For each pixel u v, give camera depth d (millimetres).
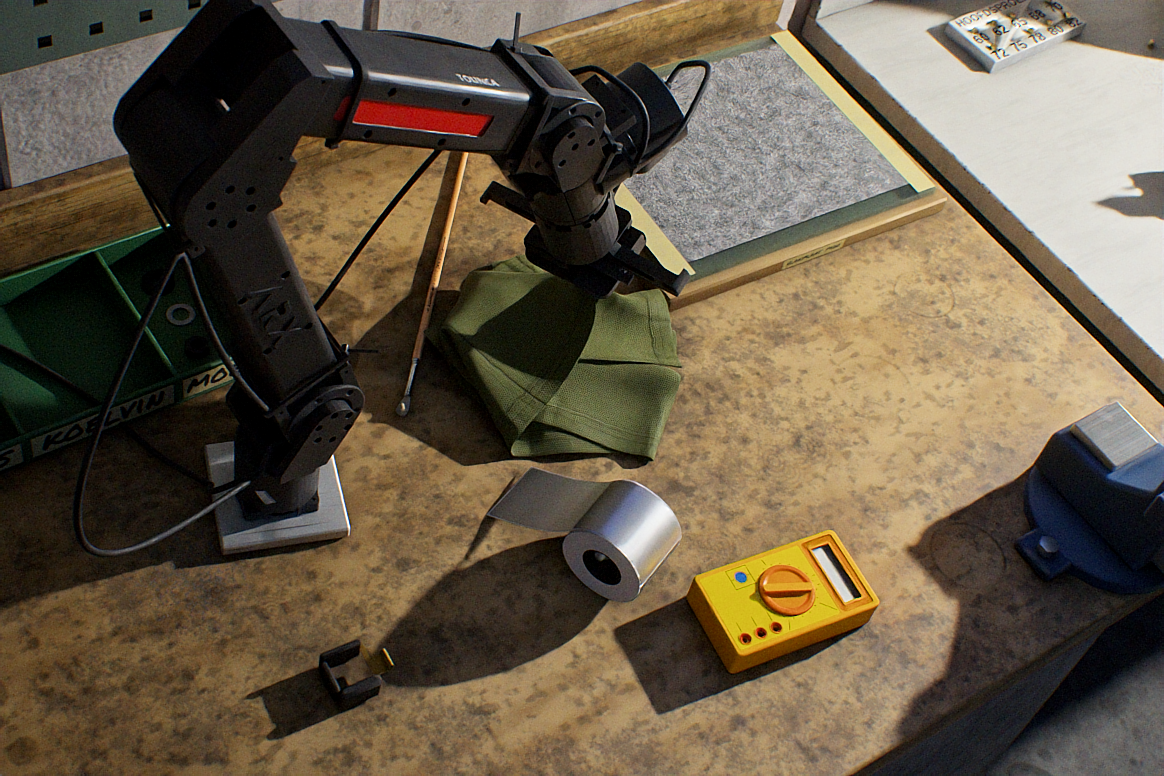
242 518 1162
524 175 1101
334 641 1126
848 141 1517
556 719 1117
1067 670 1517
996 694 1224
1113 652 2352
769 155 1486
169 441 1210
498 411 1250
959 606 1233
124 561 1139
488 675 1129
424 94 925
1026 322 1441
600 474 1256
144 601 1122
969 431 1347
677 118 1098
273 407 1064
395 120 927
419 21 1382
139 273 1303
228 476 1183
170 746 1058
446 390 1284
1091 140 1653
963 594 1241
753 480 1277
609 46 1526
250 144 843
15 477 1168
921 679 1186
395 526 1195
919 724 1161
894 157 1512
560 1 1470
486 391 1254
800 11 1706
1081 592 1260
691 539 1231
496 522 1212
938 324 1421
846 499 1280
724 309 1390
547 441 1257
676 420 1303
